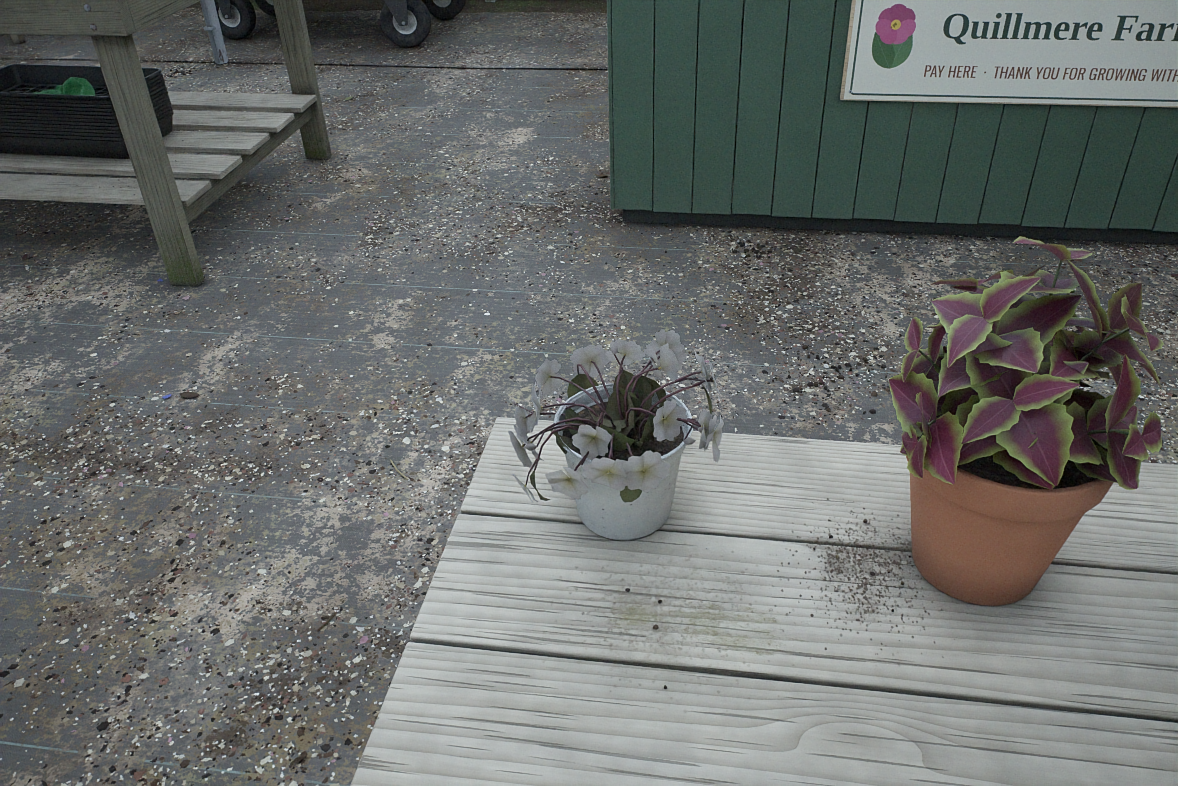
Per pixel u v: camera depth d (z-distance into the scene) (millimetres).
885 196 2784
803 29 2553
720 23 2577
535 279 2713
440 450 2078
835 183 2785
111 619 1701
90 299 2685
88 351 2455
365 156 3542
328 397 2256
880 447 927
